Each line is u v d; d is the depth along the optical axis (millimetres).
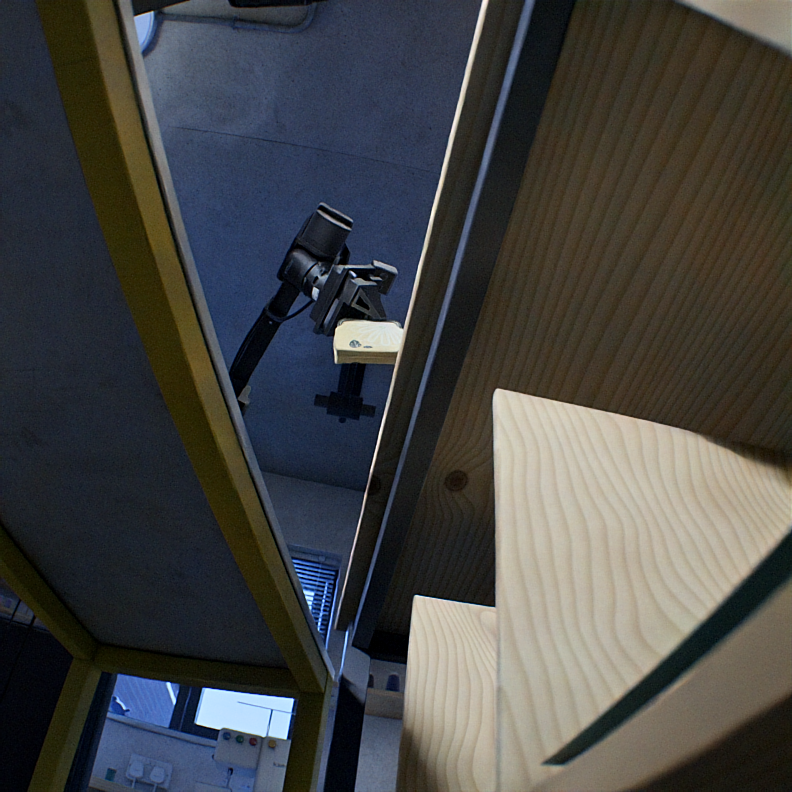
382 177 1867
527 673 268
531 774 233
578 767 142
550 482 356
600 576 314
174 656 860
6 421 551
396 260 2058
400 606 802
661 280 460
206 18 1537
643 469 379
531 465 363
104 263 424
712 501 370
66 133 357
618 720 194
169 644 839
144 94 345
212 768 1851
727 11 131
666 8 327
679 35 337
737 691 92
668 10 328
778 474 403
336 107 1726
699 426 555
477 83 377
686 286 460
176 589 724
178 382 448
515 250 456
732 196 406
